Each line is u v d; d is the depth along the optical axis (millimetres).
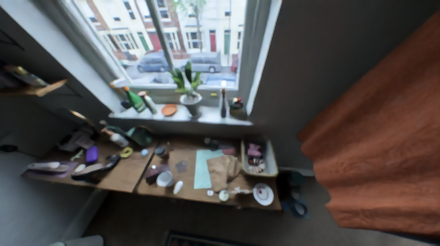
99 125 901
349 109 326
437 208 174
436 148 188
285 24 315
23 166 698
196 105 615
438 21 181
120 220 1100
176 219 1103
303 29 319
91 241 902
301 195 1184
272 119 644
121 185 627
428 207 183
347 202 326
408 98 230
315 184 1287
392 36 303
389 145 246
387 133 258
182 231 1043
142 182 627
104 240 993
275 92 500
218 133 823
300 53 369
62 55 477
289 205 1161
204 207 1165
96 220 1100
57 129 845
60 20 441
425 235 197
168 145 787
